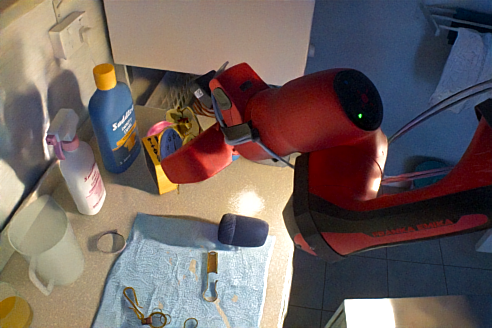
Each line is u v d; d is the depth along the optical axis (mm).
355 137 358
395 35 1448
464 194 270
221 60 957
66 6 811
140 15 932
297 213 372
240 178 867
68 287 633
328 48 1568
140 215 778
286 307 705
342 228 345
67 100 880
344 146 407
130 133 856
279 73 938
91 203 749
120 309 605
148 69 1372
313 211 362
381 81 1595
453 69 1192
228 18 879
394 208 313
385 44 1484
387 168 1896
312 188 387
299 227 367
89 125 954
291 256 700
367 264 1571
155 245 720
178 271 672
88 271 665
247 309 609
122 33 980
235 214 733
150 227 753
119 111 788
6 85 658
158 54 994
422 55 1465
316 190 381
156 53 994
